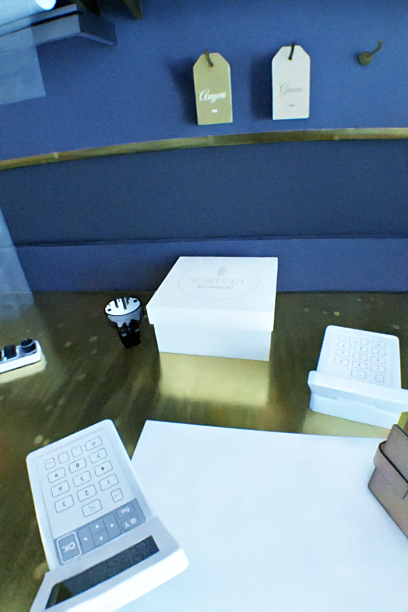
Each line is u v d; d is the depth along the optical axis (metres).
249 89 0.432
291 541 0.250
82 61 0.441
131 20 0.404
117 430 0.364
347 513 0.263
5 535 0.267
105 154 0.507
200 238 0.577
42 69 0.453
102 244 0.598
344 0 0.354
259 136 0.459
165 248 0.580
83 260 0.621
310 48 0.393
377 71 0.392
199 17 0.393
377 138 0.433
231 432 0.348
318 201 0.515
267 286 0.447
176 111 0.462
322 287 0.572
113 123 0.483
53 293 0.668
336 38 0.381
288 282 0.577
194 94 0.446
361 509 0.264
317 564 0.232
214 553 0.248
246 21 0.387
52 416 0.388
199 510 0.280
